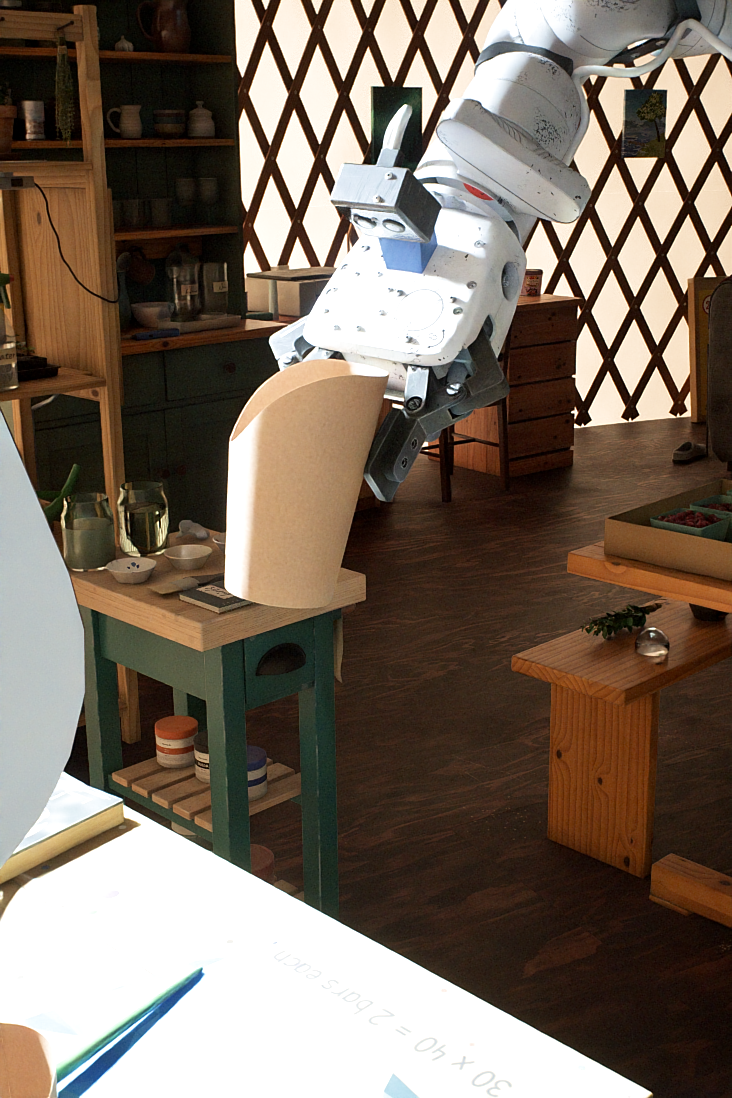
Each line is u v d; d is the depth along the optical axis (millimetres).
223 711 2153
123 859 1133
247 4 5618
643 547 2421
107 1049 891
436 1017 923
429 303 750
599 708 2861
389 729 3623
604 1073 865
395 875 2901
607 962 2584
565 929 2694
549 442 6421
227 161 4512
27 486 438
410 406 731
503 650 4174
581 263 7162
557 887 2845
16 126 4159
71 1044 897
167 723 2461
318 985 960
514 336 6141
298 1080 859
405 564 5038
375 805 3208
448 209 779
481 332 749
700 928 2691
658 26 840
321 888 2387
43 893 1083
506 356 5927
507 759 3437
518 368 6198
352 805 3209
